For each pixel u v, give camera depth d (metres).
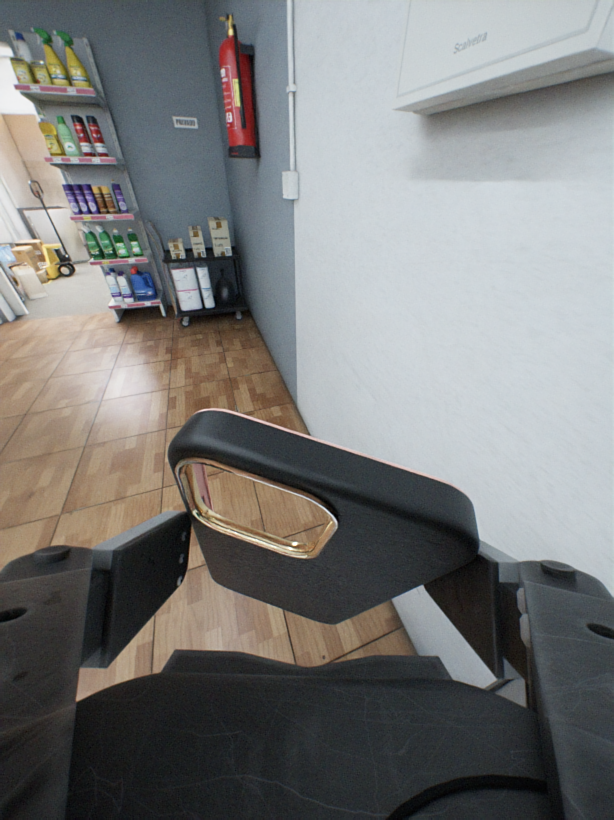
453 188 0.463
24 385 2.077
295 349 1.656
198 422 0.062
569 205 0.323
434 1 0.347
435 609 0.774
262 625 0.986
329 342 1.126
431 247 0.533
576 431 0.364
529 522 0.454
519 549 0.481
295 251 1.298
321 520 1.297
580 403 0.354
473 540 0.056
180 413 1.862
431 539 0.058
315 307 1.197
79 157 2.142
